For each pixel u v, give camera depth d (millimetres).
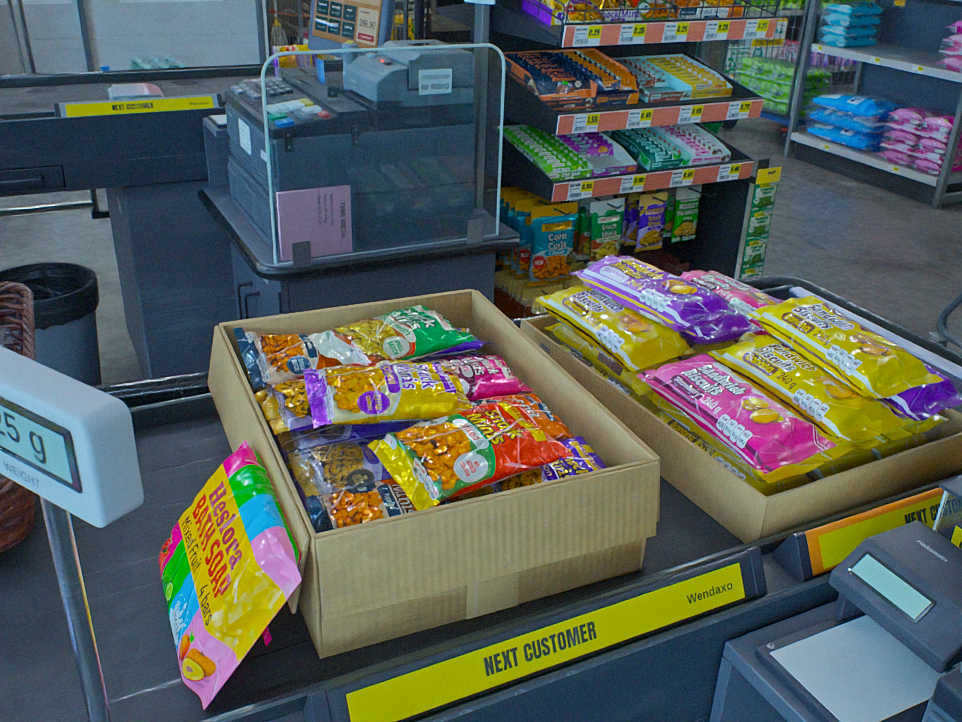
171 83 2779
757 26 2301
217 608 699
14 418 461
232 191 2316
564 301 1139
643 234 2536
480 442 800
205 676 699
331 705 653
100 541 869
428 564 734
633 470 789
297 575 680
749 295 1175
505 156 2420
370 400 861
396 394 871
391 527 711
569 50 2467
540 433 818
